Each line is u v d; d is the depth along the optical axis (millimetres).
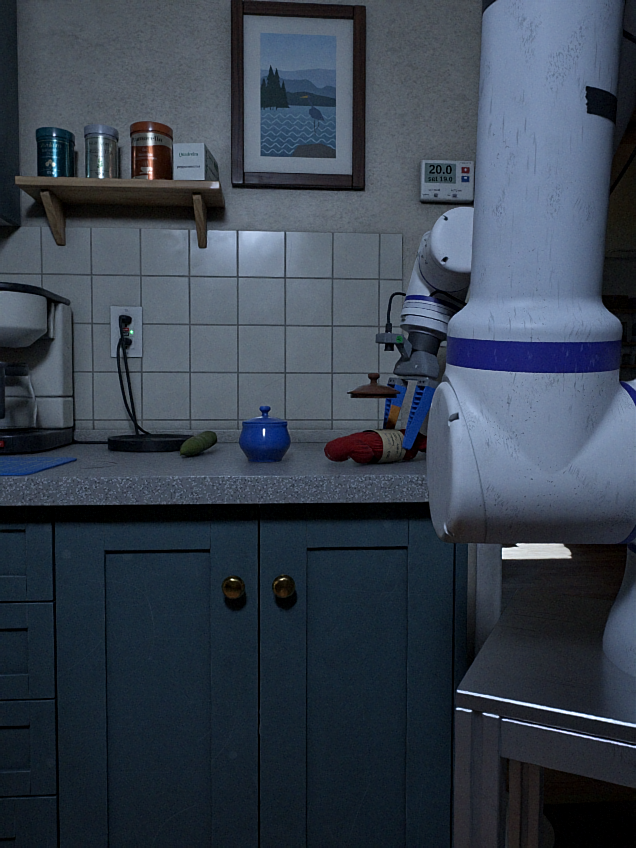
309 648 1013
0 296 1207
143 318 1503
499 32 556
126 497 935
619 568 3918
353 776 1028
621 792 1735
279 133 1501
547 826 1168
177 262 1503
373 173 1532
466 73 1537
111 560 985
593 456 576
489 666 653
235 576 965
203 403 1522
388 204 1538
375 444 1078
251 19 1484
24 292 1244
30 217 1483
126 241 1492
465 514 588
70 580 975
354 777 1028
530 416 569
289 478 950
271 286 1520
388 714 1027
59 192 1397
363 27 1493
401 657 1024
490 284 591
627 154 3890
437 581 1014
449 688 1024
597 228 569
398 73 1525
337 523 999
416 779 1027
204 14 1488
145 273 1499
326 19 1496
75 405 1502
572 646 705
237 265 1513
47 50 1468
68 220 1489
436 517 661
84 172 1486
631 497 580
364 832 1034
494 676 630
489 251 588
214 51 1494
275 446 1106
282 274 1521
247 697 1002
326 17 1492
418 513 1007
